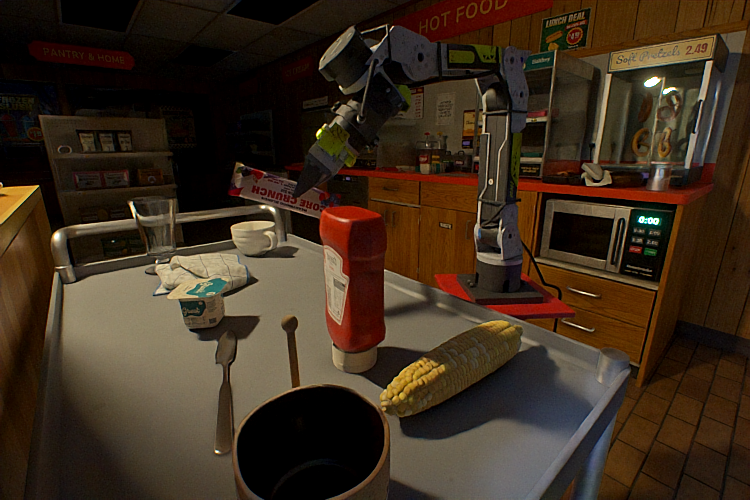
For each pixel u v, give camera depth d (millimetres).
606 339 1643
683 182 1543
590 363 362
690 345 1922
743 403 1475
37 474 221
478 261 738
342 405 241
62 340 420
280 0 2988
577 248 1876
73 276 613
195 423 293
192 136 6718
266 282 605
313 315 484
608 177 1563
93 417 299
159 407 311
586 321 1699
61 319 472
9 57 4596
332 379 349
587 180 1607
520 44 2407
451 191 2176
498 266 702
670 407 1463
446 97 2939
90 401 318
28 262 532
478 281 743
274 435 232
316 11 3260
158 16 3318
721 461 1201
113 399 321
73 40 3968
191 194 6855
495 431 283
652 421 1389
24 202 620
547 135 1835
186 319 439
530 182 1805
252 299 537
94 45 4178
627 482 1134
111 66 3875
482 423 291
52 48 3535
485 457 259
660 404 1481
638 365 1576
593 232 1972
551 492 221
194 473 247
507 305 692
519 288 737
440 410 307
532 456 259
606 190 1523
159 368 367
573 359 374
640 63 1579
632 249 1530
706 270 1877
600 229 1941
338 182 3093
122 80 5794
